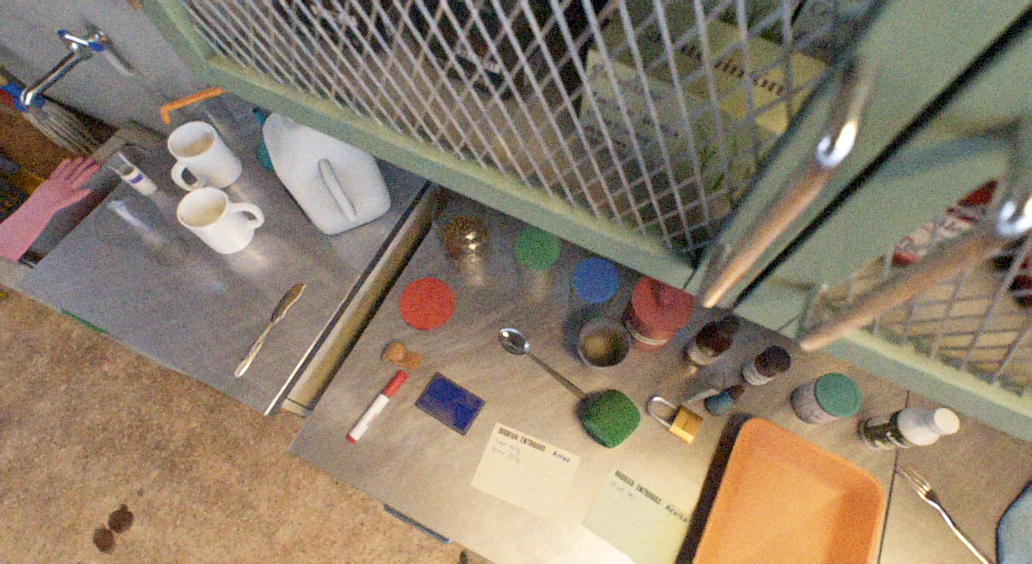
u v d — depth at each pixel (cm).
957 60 15.4
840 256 24.8
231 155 99.8
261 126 97.5
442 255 99.6
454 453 85.3
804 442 83.2
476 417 87.0
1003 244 15.3
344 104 36.3
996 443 88.5
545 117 38.5
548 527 81.3
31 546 155.4
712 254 28.2
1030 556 78.8
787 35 17.9
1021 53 14.6
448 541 89.1
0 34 150.3
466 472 84.2
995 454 87.8
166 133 160.5
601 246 34.3
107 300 92.0
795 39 37.3
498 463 84.7
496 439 86.2
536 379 90.6
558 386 90.2
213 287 93.5
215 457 166.0
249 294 93.2
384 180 103.6
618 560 79.7
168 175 102.6
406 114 38.2
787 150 20.9
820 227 23.8
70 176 153.5
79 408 171.0
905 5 14.8
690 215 35.5
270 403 85.7
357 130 35.9
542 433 87.0
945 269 17.0
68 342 179.6
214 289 93.3
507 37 33.3
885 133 18.3
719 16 38.3
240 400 85.7
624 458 85.7
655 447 86.6
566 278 98.4
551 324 94.7
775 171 22.1
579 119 36.8
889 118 17.8
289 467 165.4
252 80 36.9
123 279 93.6
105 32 117.2
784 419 89.0
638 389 90.4
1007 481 86.2
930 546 81.9
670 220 35.3
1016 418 29.7
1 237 145.3
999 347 26.8
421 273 97.9
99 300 91.9
